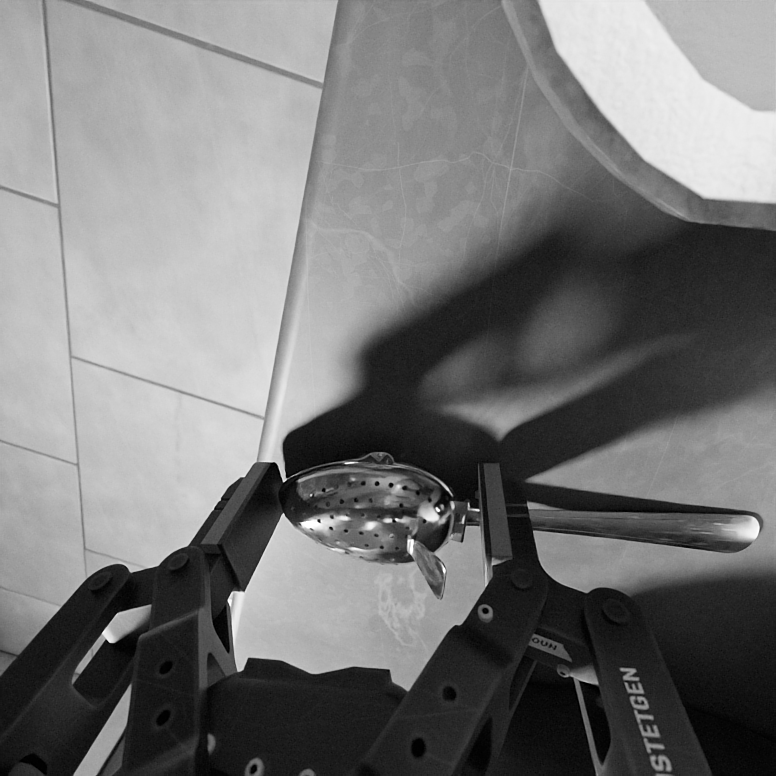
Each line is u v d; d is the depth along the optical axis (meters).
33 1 0.537
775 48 0.067
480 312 0.119
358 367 0.131
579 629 0.085
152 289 0.693
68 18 0.540
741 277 0.107
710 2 0.071
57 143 0.609
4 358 0.791
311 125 0.560
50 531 0.997
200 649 0.081
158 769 0.063
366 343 0.127
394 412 0.137
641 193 0.059
